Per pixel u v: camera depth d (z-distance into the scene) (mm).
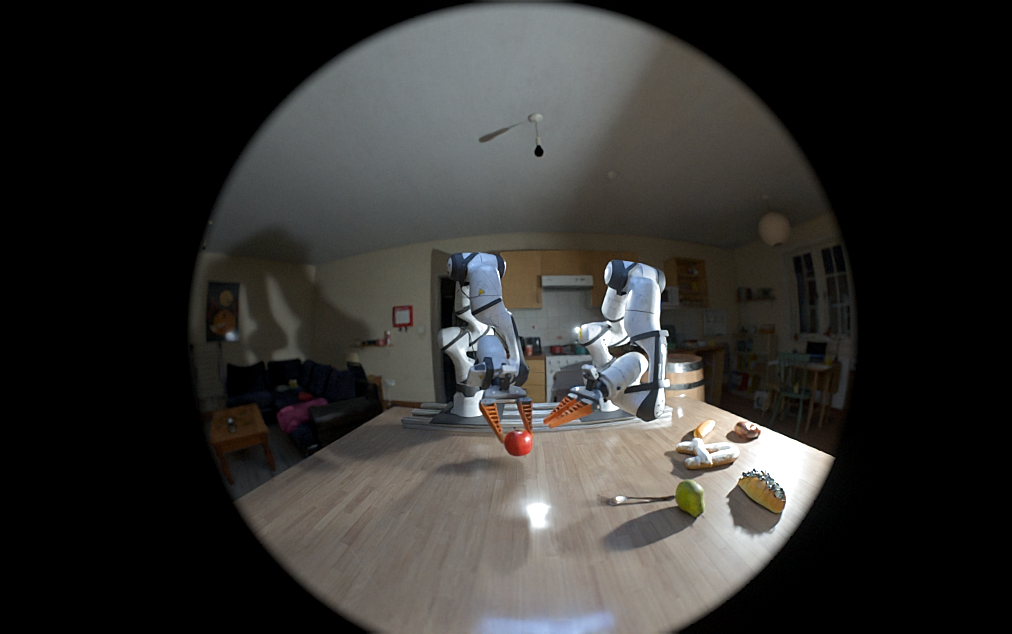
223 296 1506
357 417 1726
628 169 1518
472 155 1398
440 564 259
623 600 172
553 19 363
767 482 254
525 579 240
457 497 464
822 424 1028
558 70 674
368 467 534
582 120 1047
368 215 2004
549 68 665
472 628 141
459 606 178
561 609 176
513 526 374
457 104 888
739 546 180
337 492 386
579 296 2988
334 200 1544
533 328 2977
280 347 2528
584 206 2247
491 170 1613
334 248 2621
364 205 1792
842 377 906
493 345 680
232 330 1687
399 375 3096
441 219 2423
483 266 702
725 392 2925
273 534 170
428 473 557
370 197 1687
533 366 2432
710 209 1863
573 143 1284
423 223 2458
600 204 2177
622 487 470
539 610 177
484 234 2995
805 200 965
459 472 577
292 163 866
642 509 376
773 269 2057
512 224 2724
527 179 1770
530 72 695
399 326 3014
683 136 987
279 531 186
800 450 321
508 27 412
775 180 981
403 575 216
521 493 489
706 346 2408
